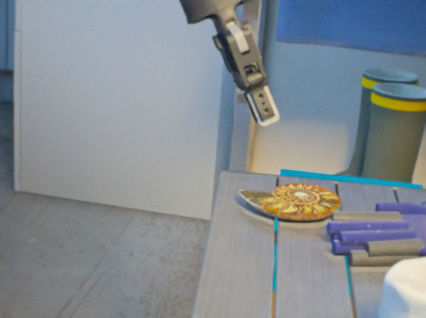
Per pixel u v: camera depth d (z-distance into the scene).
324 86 2.253
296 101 2.272
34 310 2.050
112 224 2.546
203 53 2.460
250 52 0.862
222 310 0.723
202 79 2.485
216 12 0.879
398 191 1.015
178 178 2.599
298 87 2.259
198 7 0.884
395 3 1.436
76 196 2.684
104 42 2.506
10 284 2.158
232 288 0.761
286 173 1.841
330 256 0.836
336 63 2.231
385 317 0.651
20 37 2.551
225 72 2.509
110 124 2.585
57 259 2.308
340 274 0.801
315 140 2.304
